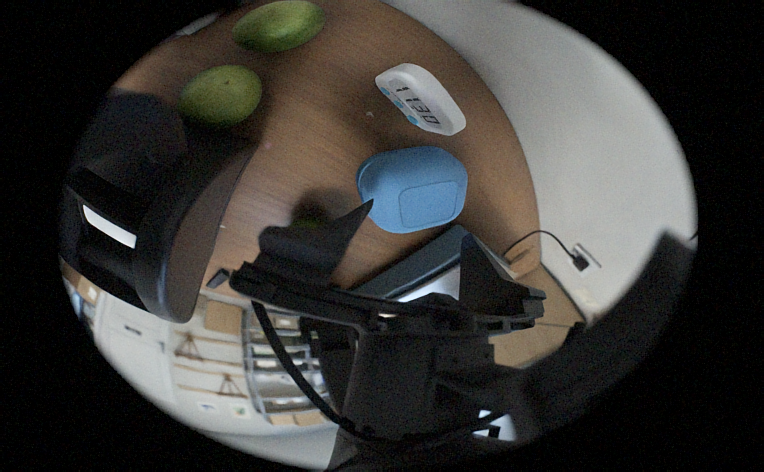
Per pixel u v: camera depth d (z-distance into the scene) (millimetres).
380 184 136
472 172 190
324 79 91
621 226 101
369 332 61
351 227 90
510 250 400
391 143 147
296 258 63
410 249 276
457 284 266
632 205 70
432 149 149
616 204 96
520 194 242
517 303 81
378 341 56
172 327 1094
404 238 252
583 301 367
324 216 192
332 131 128
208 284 221
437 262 233
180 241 53
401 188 136
